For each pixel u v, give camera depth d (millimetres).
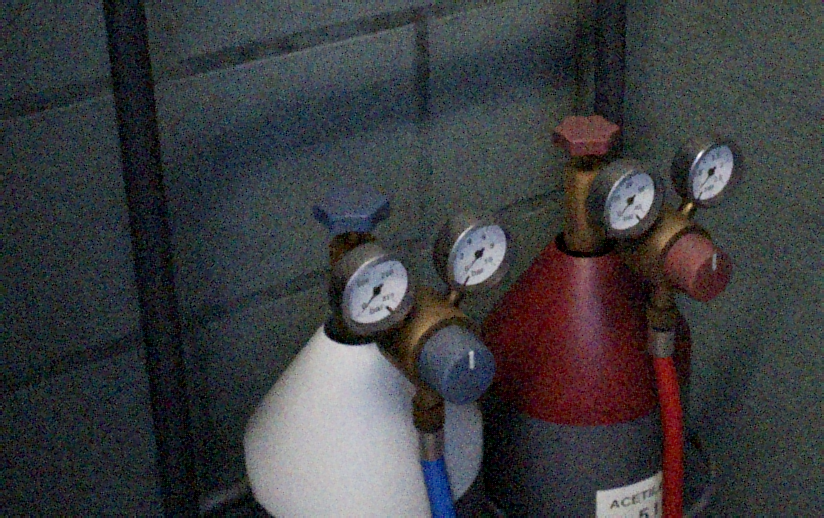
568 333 818
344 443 726
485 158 1092
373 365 739
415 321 669
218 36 918
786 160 933
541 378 815
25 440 917
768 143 945
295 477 727
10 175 858
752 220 977
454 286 676
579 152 805
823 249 921
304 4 951
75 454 944
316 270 1023
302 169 989
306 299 1025
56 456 935
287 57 955
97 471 958
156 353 782
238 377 1008
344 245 738
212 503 840
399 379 744
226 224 964
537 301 834
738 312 1012
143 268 763
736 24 949
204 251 959
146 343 783
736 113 967
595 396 807
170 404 795
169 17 893
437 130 1054
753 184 968
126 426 962
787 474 1003
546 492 838
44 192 875
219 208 957
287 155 978
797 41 901
